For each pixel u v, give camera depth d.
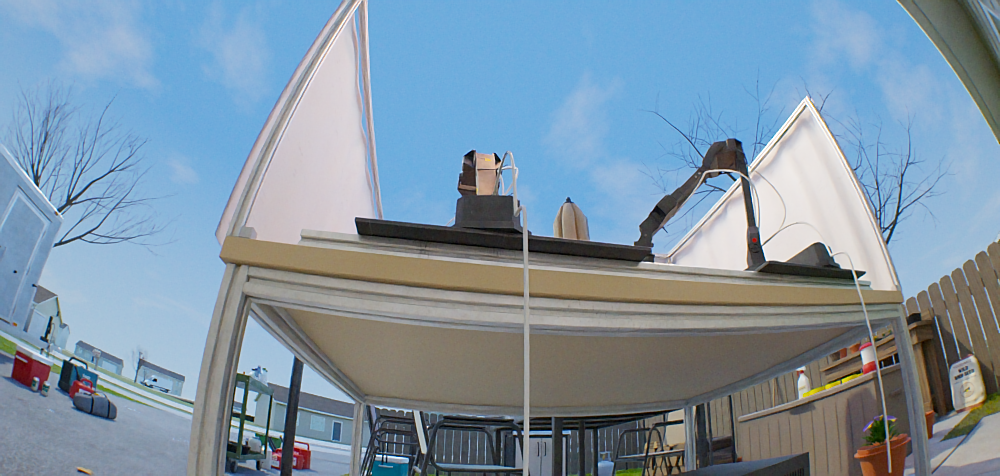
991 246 1.235
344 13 0.741
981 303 1.287
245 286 0.420
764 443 1.943
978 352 1.233
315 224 0.887
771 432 1.914
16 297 1.978
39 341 2.588
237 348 0.402
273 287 0.427
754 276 0.548
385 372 0.933
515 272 0.477
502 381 0.958
